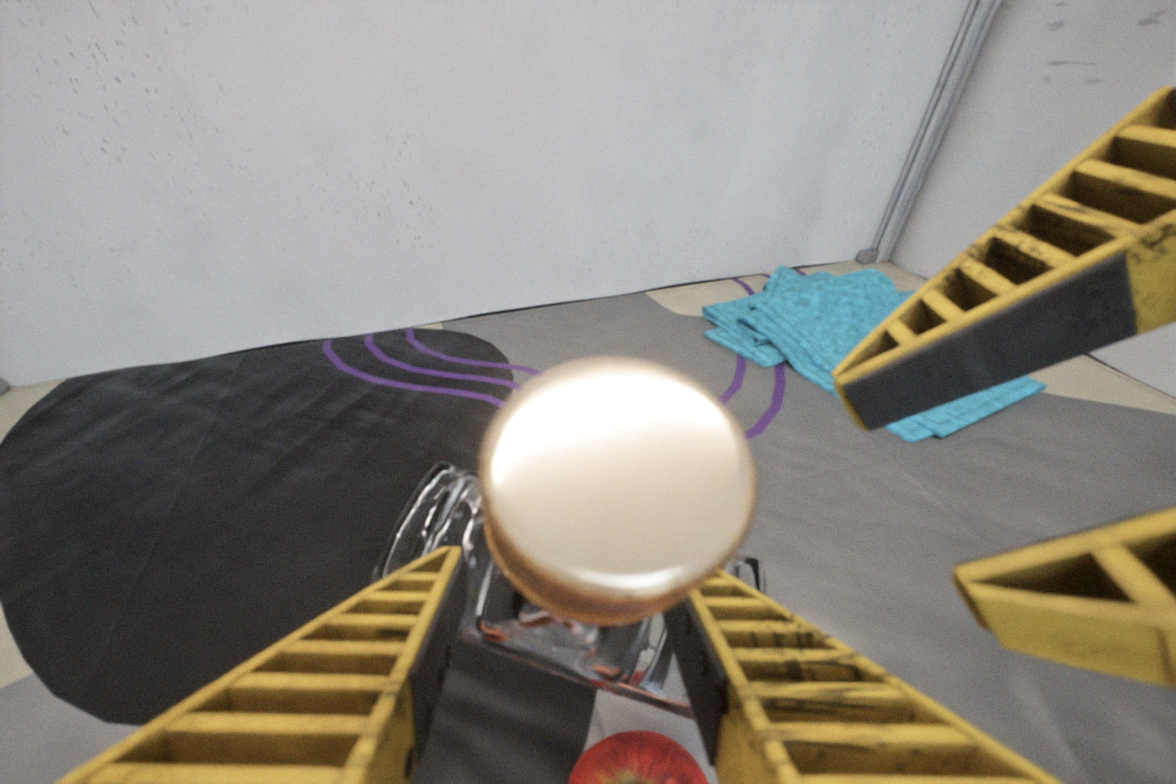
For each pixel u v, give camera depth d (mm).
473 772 253
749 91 543
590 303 658
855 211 669
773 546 349
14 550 382
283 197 507
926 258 656
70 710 287
